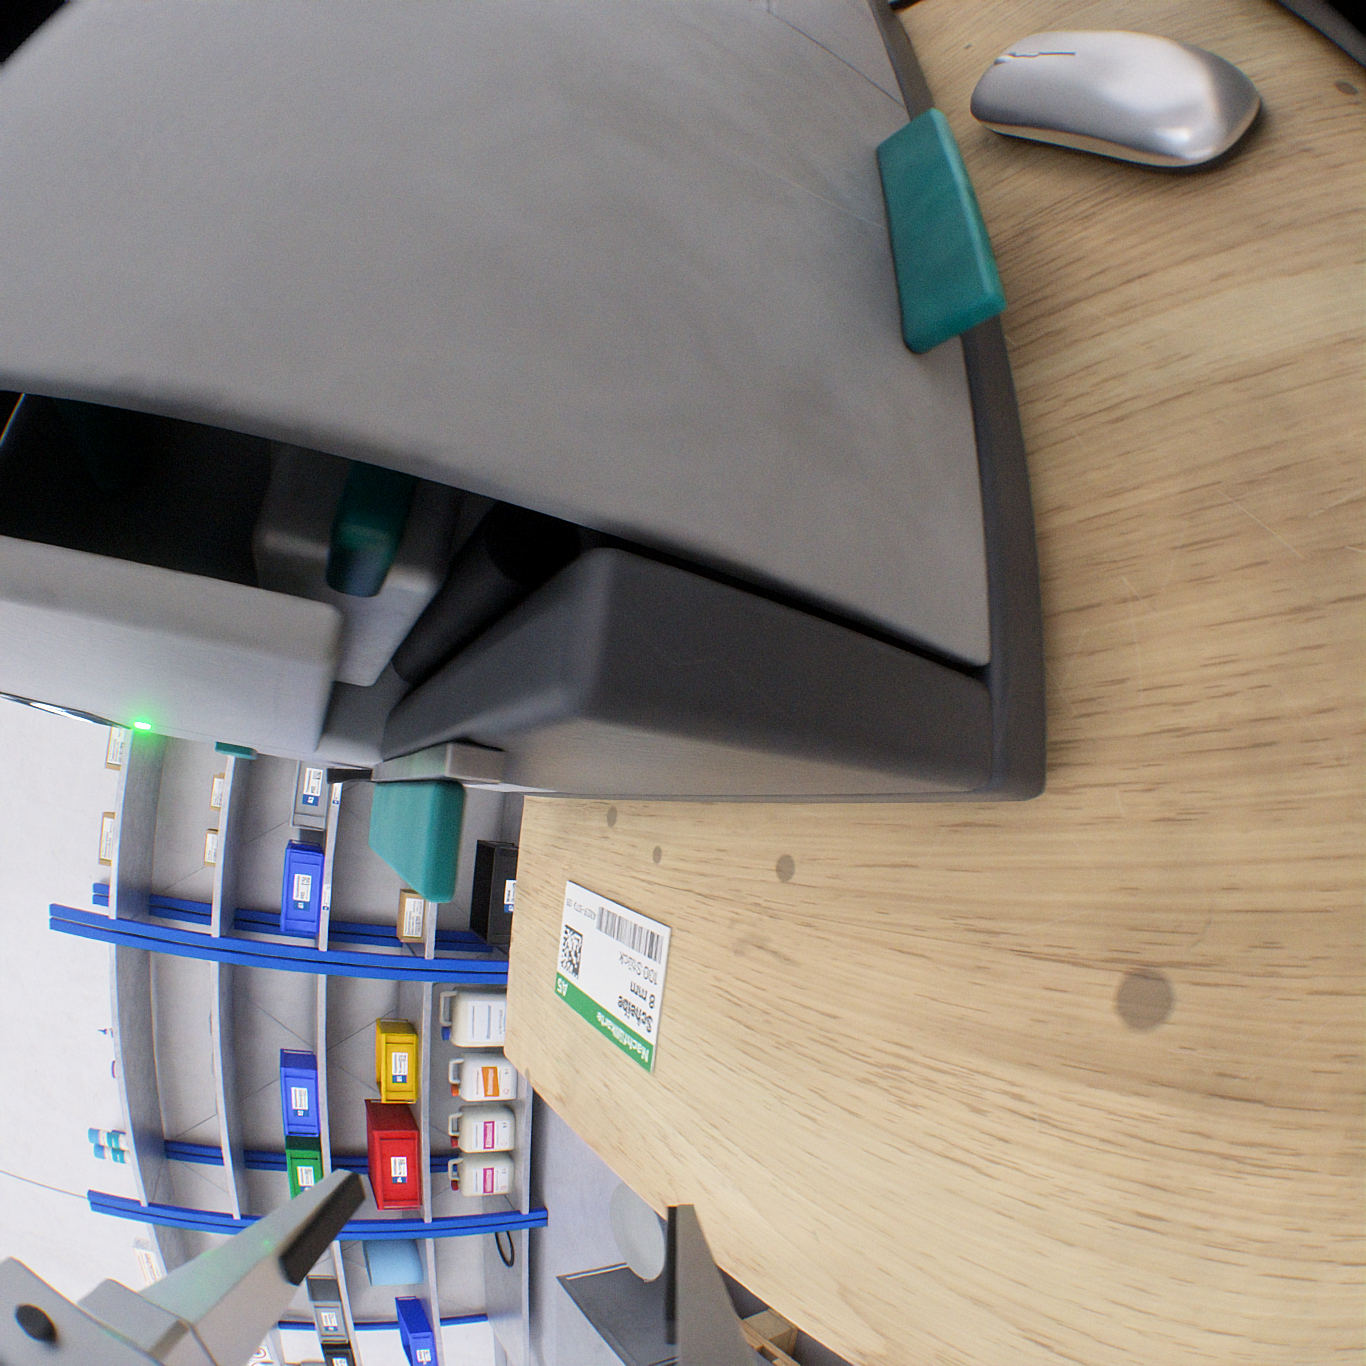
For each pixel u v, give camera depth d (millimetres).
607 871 284
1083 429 126
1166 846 100
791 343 87
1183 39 74
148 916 1964
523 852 381
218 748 208
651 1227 1195
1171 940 95
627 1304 1140
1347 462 72
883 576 92
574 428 66
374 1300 2164
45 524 139
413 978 2112
